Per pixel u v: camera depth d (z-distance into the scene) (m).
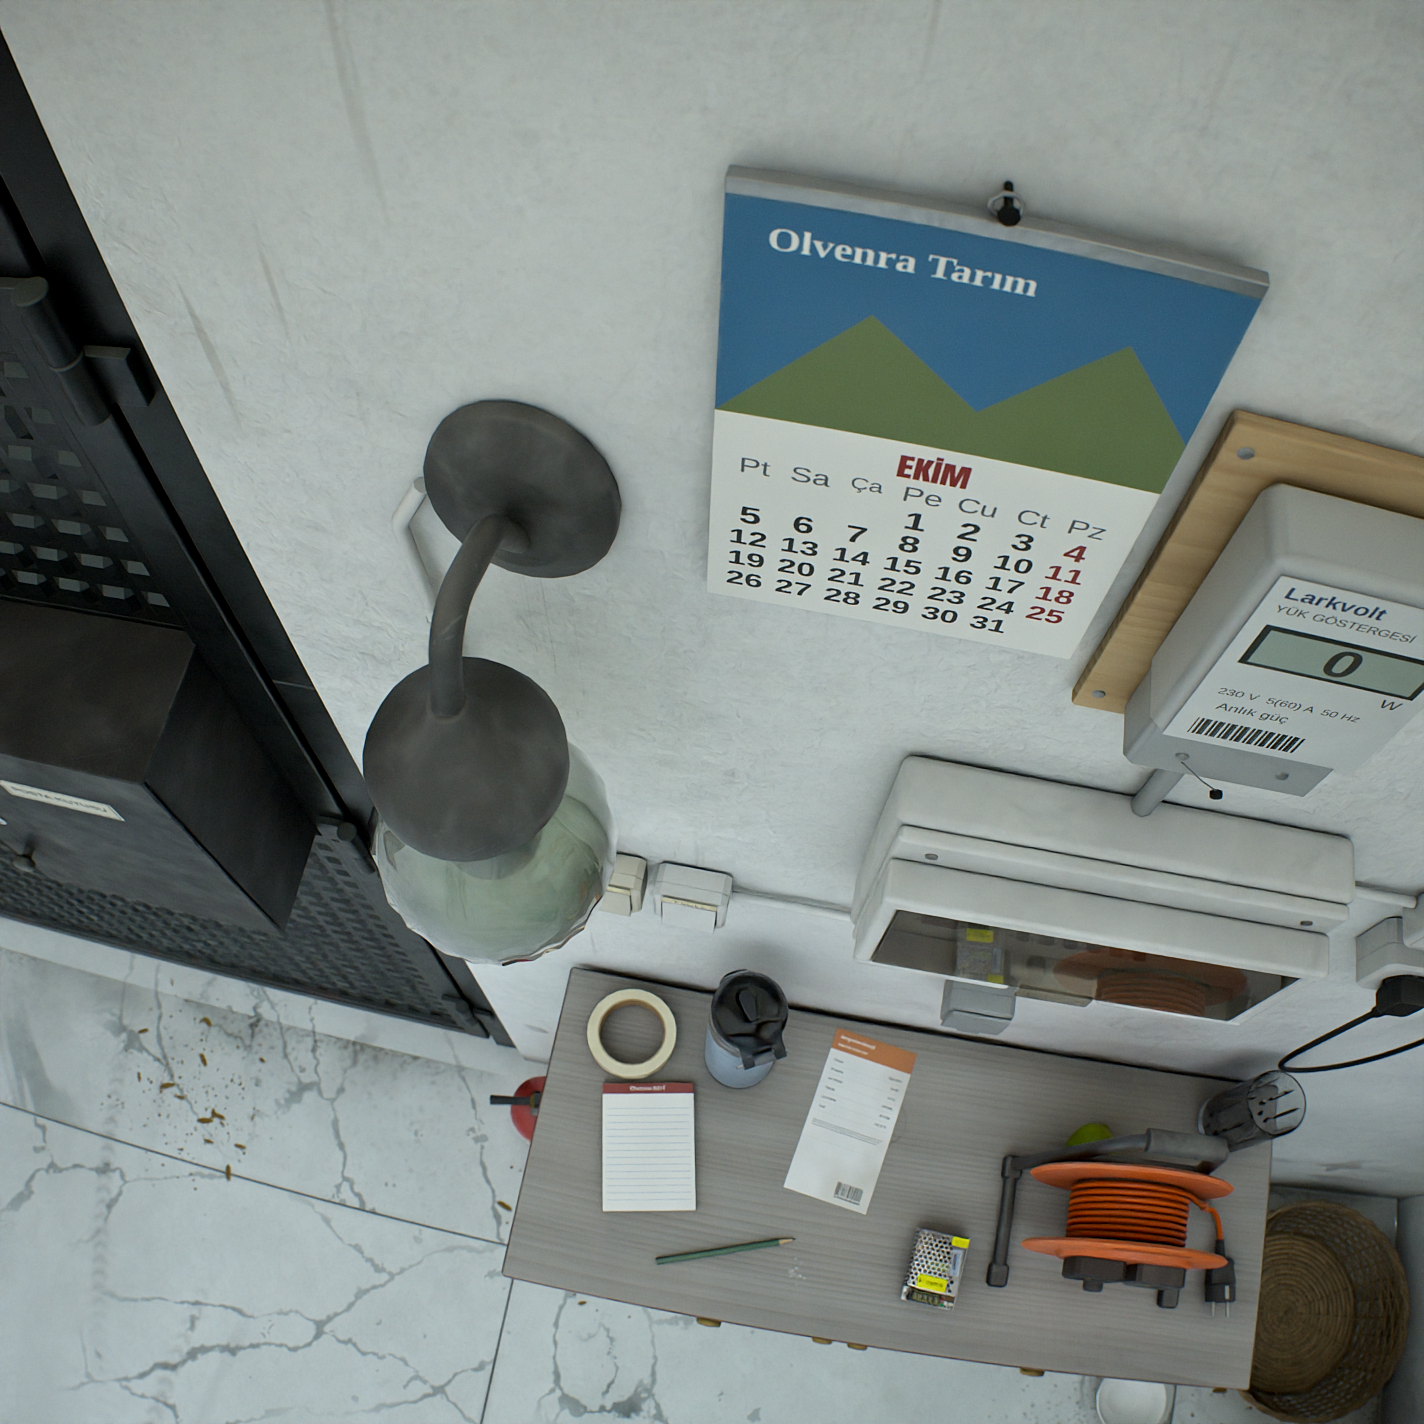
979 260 0.432
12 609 0.963
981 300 0.450
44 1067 2.195
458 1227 2.110
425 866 1.285
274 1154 2.150
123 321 0.597
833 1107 1.435
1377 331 0.433
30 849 1.169
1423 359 0.438
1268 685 0.558
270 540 0.745
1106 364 0.465
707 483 0.616
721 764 0.917
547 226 0.478
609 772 0.970
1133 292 0.429
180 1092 2.189
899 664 0.740
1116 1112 1.435
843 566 0.629
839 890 1.109
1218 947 0.812
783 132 0.416
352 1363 2.002
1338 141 0.363
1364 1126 1.614
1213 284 0.414
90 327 0.605
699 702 0.835
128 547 0.838
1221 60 0.349
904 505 0.574
